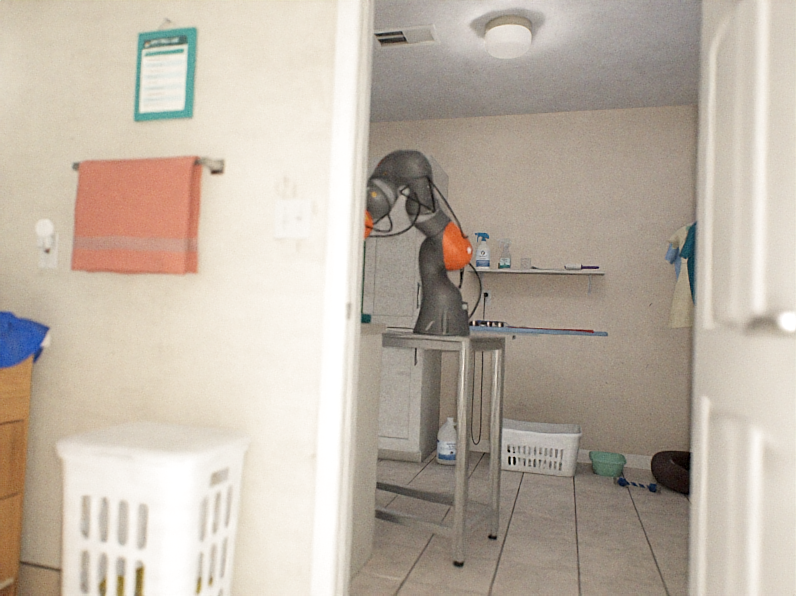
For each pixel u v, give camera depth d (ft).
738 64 3.386
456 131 14.242
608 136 13.250
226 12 5.793
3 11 6.619
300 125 5.505
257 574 5.402
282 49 5.598
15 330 5.690
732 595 3.224
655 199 12.908
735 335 3.225
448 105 13.444
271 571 5.365
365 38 5.498
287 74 5.570
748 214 3.032
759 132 2.914
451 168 14.232
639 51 10.420
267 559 5.382
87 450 4.544
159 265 5.512
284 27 5.604
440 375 14.003
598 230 13.211
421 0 9.042
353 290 5.408
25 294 6.329
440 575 6.998
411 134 14.559
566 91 12.350
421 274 8.247
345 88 5.353
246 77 5.694
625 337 12.941
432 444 13.363
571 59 10.846
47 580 6.023
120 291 5.984
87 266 5.763
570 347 13.256
